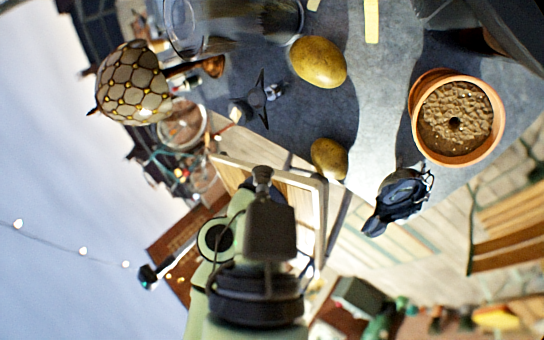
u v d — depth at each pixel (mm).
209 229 337
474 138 66
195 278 289
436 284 947
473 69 56
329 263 2744
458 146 83
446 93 72
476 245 207
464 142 76
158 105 253
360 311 1838
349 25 139
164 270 519
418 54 102
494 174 307
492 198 341
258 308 63
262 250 77
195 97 562
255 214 88
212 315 79
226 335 56
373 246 1528
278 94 295
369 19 116
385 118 190
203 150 2587
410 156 188
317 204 315
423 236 924
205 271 297
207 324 65
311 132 318
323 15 150
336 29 154
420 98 91
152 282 434
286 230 85
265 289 72
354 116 229
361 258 1850
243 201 374
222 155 561
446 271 796
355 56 165
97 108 209
